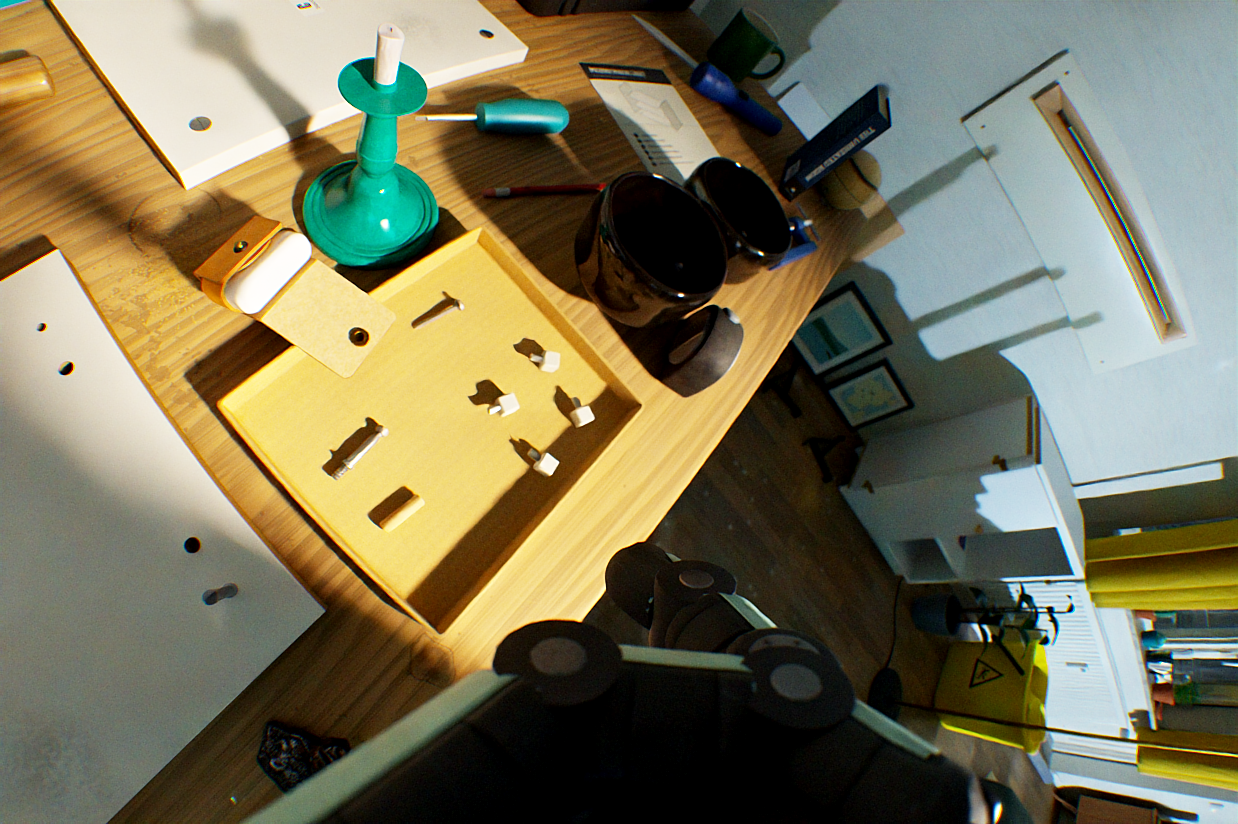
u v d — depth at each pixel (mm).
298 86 277
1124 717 1530
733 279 418
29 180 182
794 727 58
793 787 55
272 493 230
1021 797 2026
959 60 875
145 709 154
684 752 60
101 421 177
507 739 54
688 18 655
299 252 238
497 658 70
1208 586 891
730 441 1449
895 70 987
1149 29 572
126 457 180
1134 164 744
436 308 308
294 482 235
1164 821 1669
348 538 242
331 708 212
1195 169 653
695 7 1103
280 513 229
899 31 918
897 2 874
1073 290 993
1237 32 456
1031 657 1490
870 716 60
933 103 981
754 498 1437
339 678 220
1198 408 895
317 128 295
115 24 210
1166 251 776
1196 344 819
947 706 1629
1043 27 712
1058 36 704
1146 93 647
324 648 221
